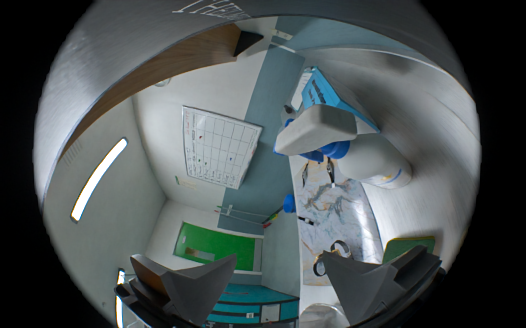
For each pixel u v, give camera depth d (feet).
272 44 2.450
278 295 3.643
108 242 2.054
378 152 0.305
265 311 2.345
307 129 0.299
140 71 0.430
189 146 4.830
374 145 0.317
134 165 4.561
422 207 0.236
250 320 1.928
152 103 3.559
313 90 0.928
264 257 7.831
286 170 5.463
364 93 0.851
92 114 0.217
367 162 0.333
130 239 3.815
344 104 0.595
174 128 4.309
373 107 0.748
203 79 3.133
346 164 0.394
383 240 0.406
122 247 2.935
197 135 4.446
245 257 7.947
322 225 1.013
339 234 0.779
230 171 5.671
